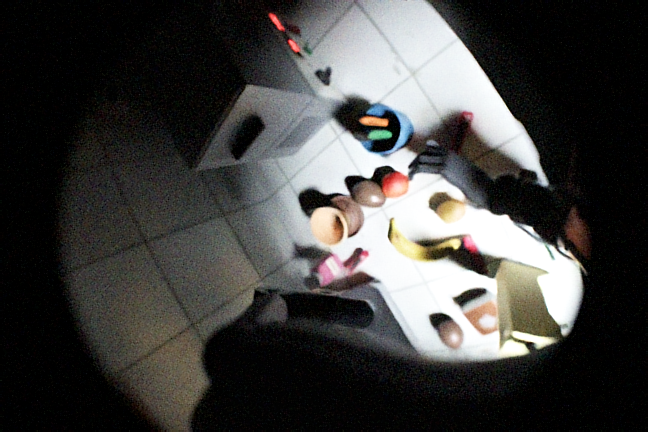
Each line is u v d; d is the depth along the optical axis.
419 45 0.396
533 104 0.877
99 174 0.438
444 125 0.421
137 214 0.468
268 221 0.710
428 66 0.401
